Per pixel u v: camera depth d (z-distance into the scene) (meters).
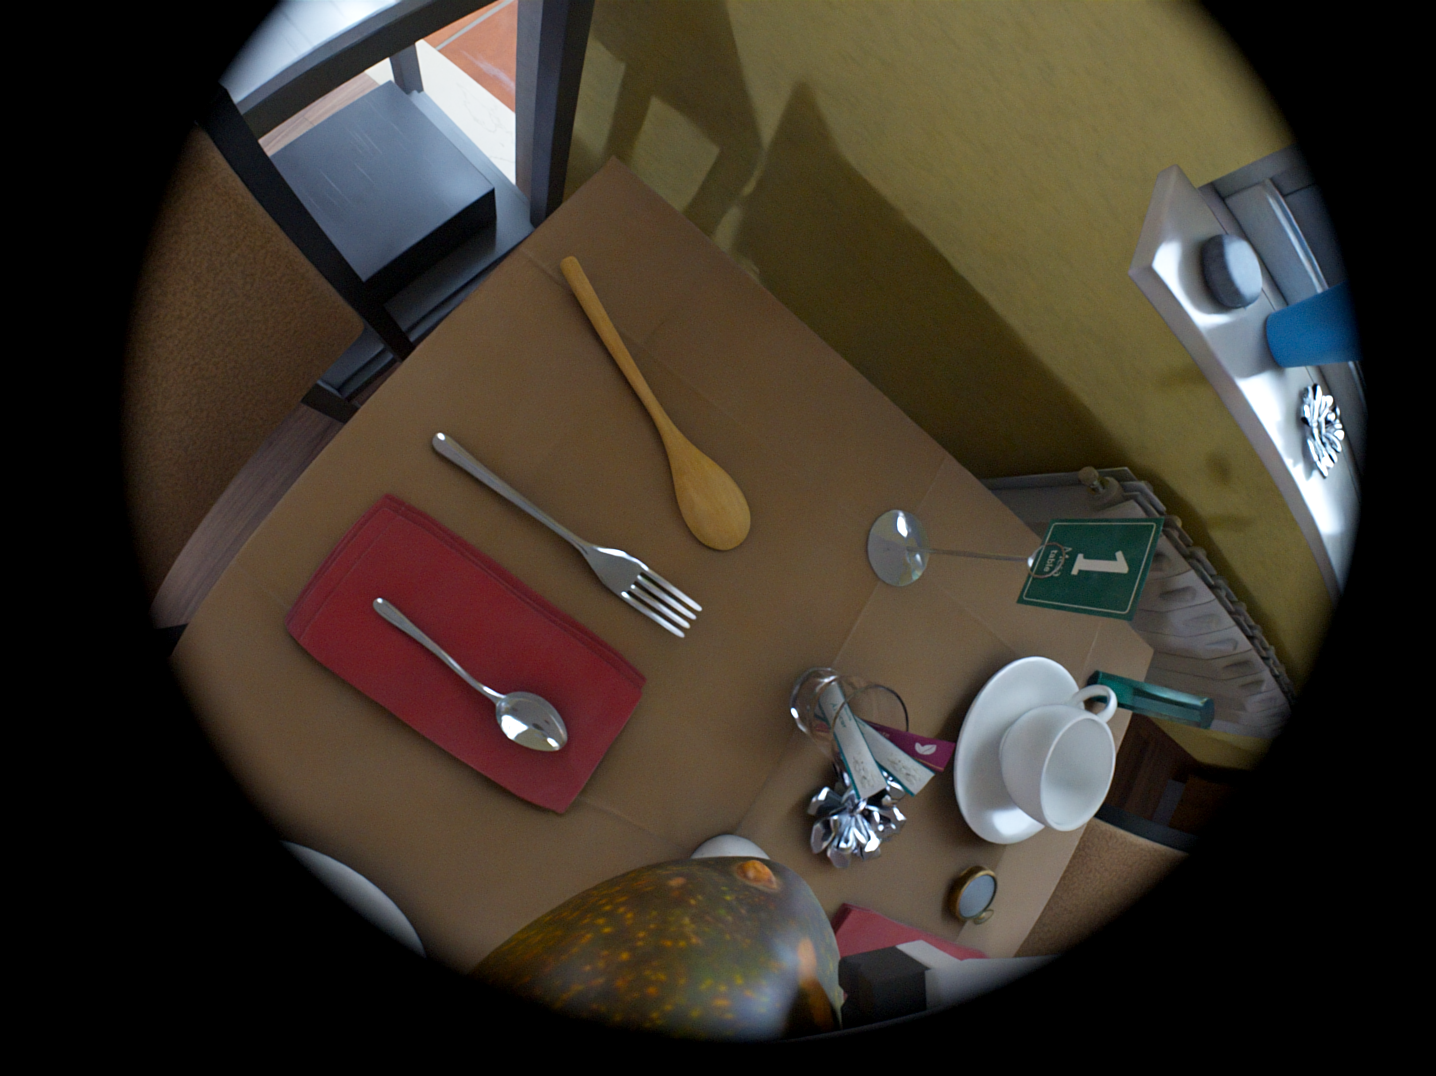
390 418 0.310
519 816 0.300
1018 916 0.421
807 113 0.563
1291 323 0.378
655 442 0.367
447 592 0.297
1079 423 0.703
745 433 0.393
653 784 0.332
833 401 0.425
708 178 0.736
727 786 0.349
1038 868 0.435
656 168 0.780
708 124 0.654
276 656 0.267
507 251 0.868
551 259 0.360
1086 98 0.394
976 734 0.414
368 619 0.280
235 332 0.306
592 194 0.377
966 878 0.395
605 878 0.311
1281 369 0.408
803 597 0.390
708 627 0.361
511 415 0.336
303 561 0.281
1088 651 0.491
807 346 0.423
